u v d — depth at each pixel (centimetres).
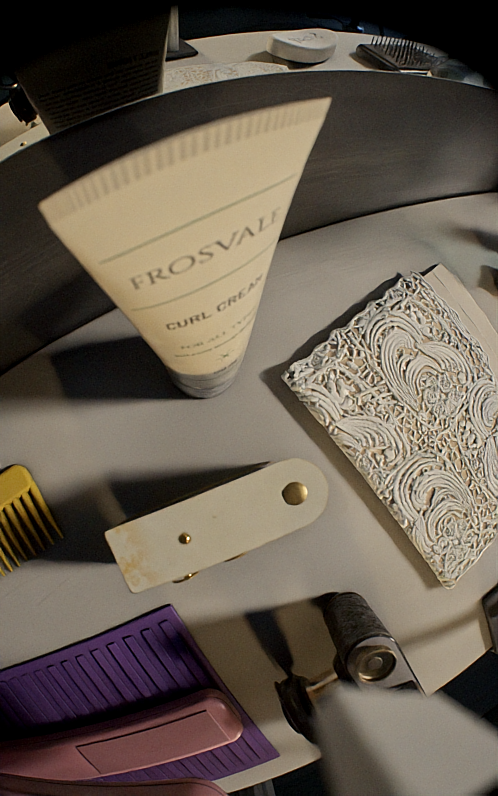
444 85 10.5
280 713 20.1
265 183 7.7
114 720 18.3
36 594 19.7
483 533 21.1
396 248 23.5
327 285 22.7
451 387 21.5
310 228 23.1
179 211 7.1
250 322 14.2
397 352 21.4
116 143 9.9
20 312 16.6
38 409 20.7
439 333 22.0
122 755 16.7
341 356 21.2
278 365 22.0
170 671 19.5
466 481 21.2
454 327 22.3
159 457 21.0
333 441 21.8
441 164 18.9
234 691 20.1
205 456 21.2
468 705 105.7
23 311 16.7
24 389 20.7
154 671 19.4
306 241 22.9
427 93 11.1
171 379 20.8
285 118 5.8
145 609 20.2
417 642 21.2
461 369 21.8
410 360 21.5
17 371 20.8
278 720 20.0
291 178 8.0
